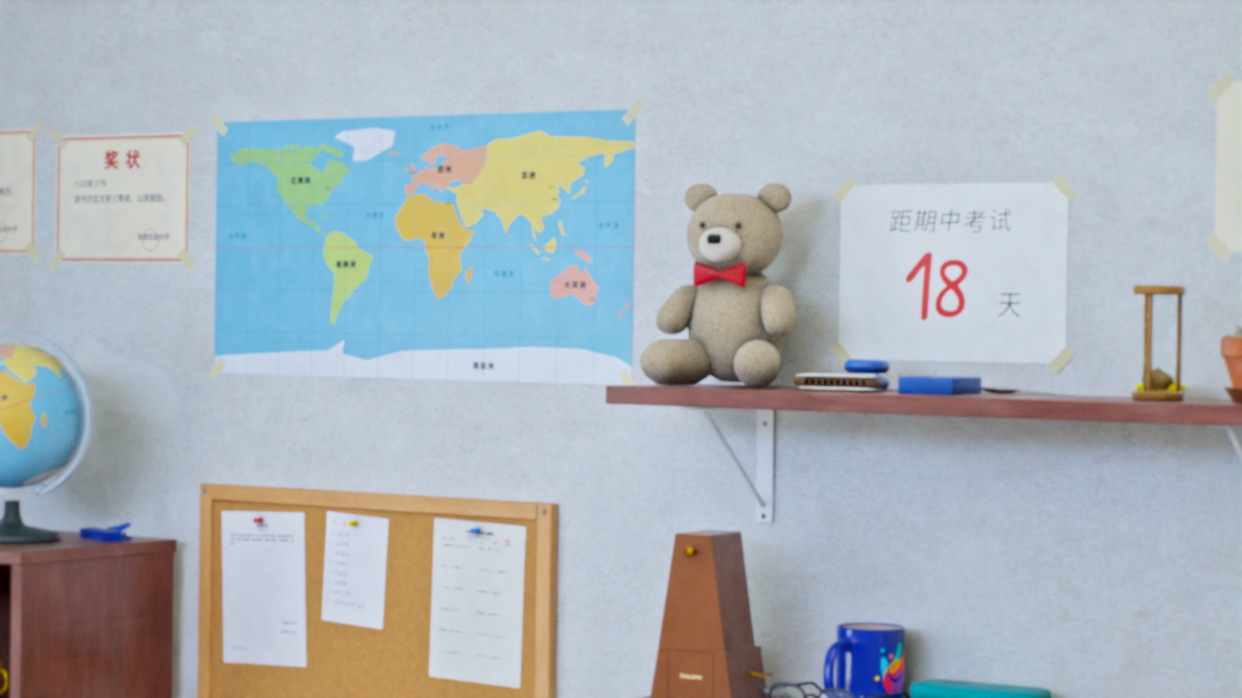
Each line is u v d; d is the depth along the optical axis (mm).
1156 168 3337
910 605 3512
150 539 4116
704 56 3671
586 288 3769
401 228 3935
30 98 4317
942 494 3488
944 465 3487
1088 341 3384
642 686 3724
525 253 3822
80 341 4262
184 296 4151
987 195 3454
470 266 3872
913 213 3508
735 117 3646
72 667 3967
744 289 3513
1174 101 3325
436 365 3903
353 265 3981
